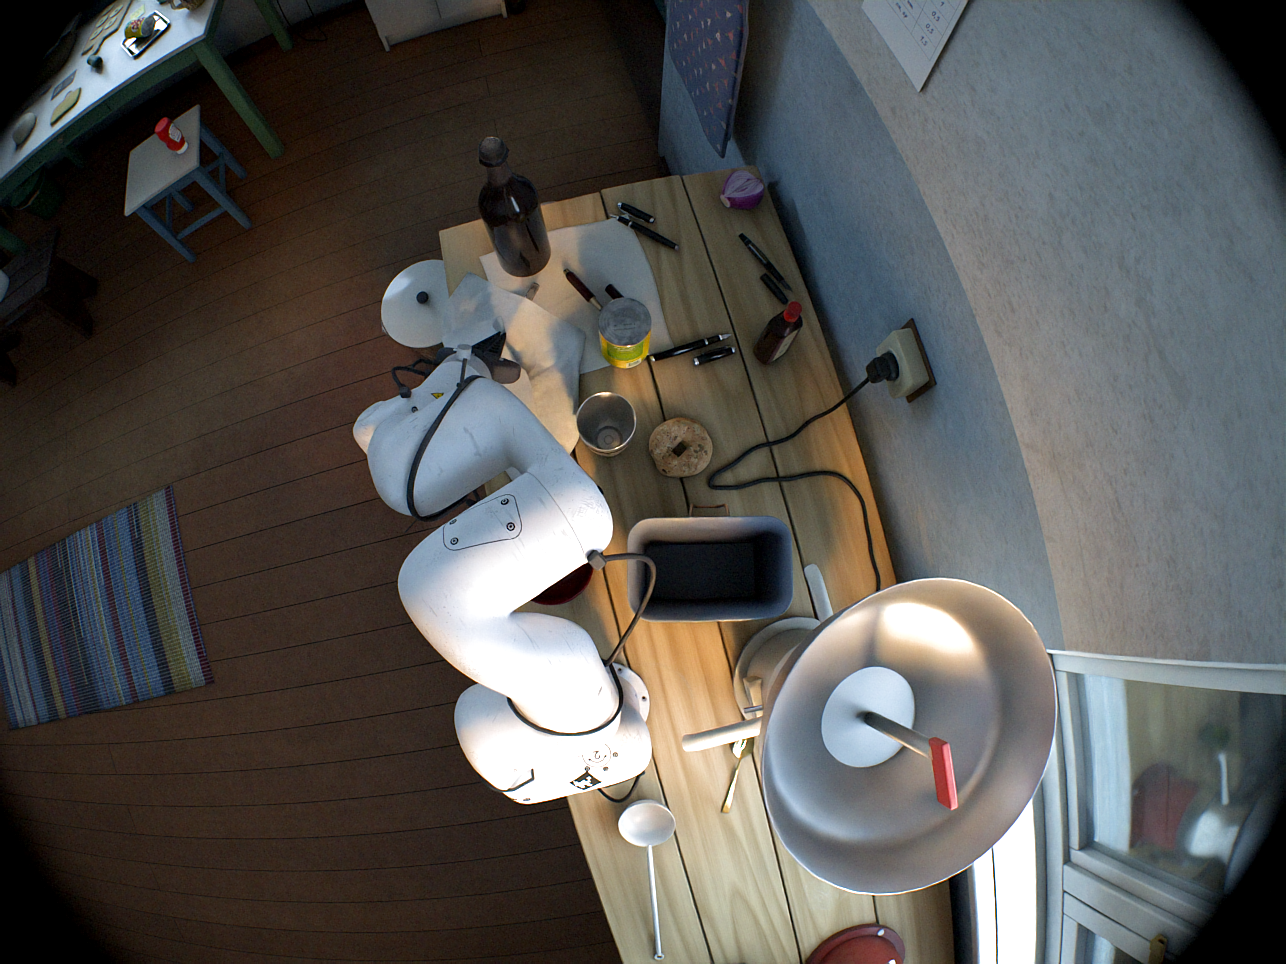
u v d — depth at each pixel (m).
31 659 1.664
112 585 1.730
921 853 0.518
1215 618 0.344
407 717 1.702
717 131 1.141
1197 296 0.314
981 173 0.533
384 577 1.765
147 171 1.508
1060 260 0.464
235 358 1.867
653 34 2.091
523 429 0.525
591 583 0.982
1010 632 0.536
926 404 0.805
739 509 1.002
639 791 0.931
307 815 1.639
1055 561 0.581
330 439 1.826
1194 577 0.370
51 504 1.775
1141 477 0.426
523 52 2.071
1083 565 0.531
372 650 1.731
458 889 1.615
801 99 0.869
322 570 1.764
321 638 1.732
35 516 1.765
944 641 0.604
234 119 2.042
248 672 1.708
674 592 0.977
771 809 0.501
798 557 0.991
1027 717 0.529
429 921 1.592
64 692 1.652
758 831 0.920
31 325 1.899
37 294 1.465
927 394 0.795
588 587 0.981
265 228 1.946
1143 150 0.315
